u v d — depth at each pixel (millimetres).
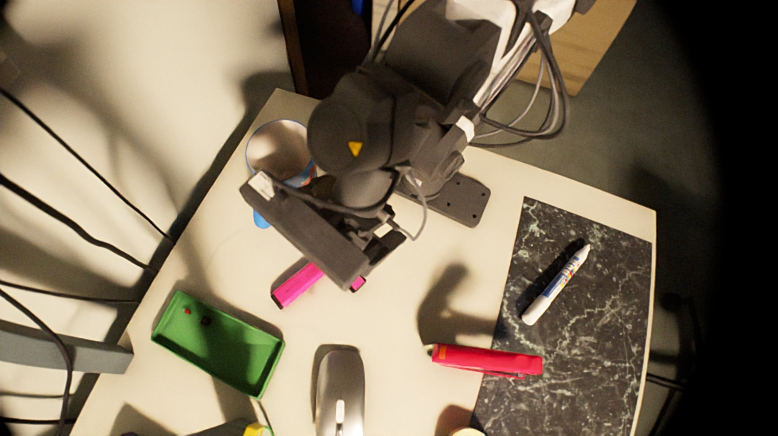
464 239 482
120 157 431
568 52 1401
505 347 416
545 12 340
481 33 246
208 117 576
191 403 407
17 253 330
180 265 486
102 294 474
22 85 282
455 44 248
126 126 423
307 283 453
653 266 447
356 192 325
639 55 1712
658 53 1724
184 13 443
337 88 237
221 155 651
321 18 1911
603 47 1308
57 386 430
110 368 393
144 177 484
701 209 1291
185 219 612
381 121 244
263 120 594
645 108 1542
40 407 404
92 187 404
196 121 551
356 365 405
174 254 494
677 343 1070
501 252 471
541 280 450
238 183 541
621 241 465
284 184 238
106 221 442
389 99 230
